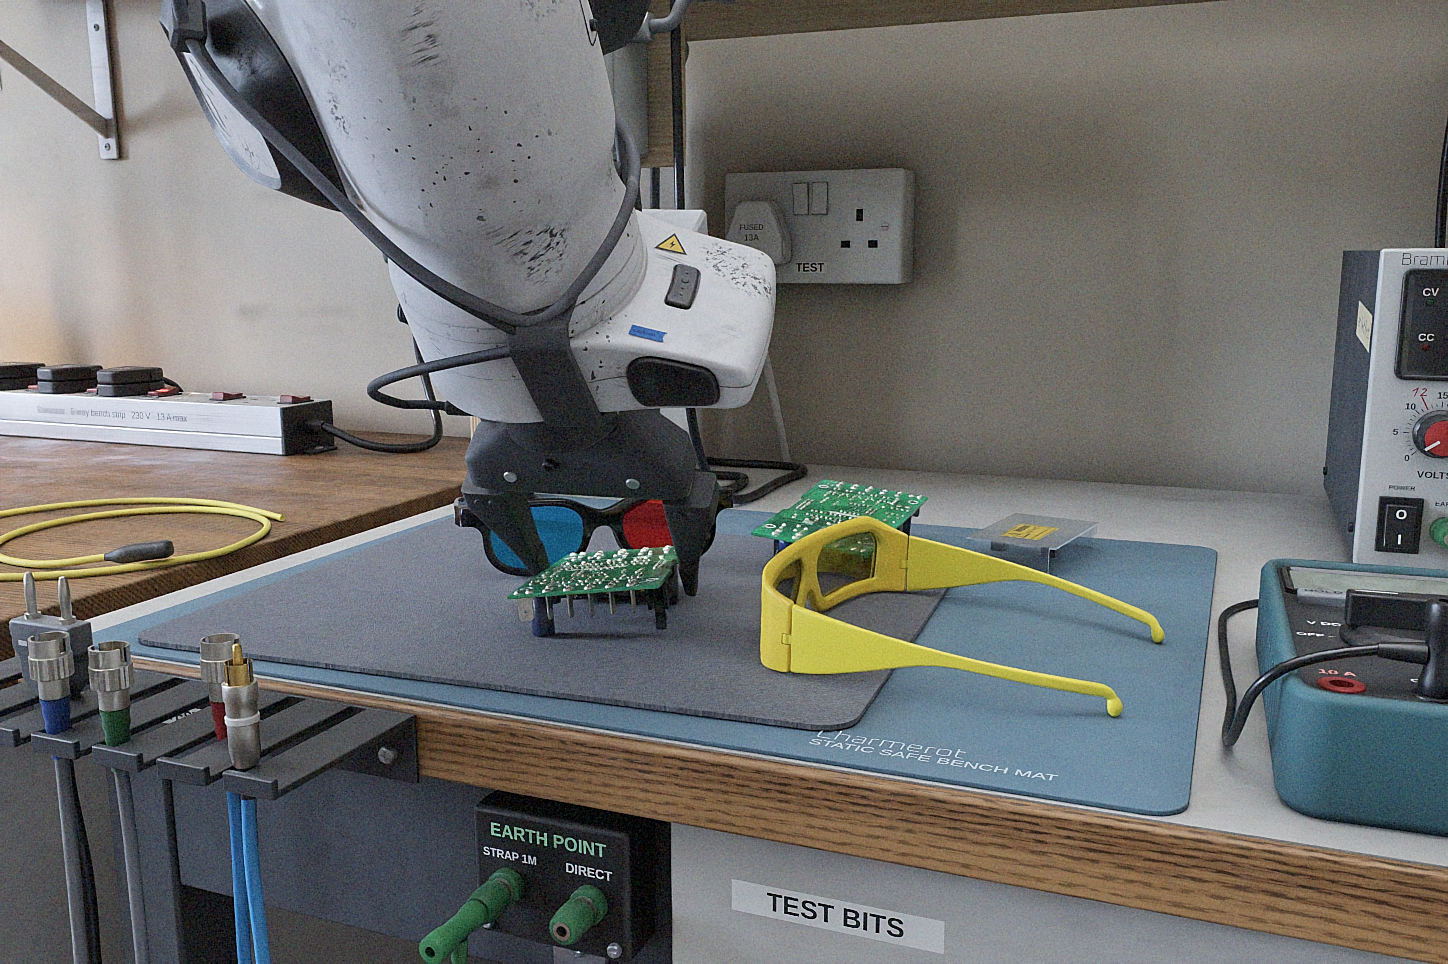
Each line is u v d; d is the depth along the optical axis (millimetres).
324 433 1119
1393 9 840
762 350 435
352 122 358
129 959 611
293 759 434
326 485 939
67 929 668
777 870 443
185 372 1312
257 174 427
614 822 467
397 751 481
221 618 580
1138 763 417
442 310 407
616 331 420
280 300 1247
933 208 982
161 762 424
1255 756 427
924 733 444
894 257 959
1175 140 906
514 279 396
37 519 823
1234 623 579
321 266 1220
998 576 594
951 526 778
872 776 414
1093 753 425
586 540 657
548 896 477
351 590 627
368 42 334
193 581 707
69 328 1365
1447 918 347
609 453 495
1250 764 420
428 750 477
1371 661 412
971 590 631
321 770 428
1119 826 379
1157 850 375
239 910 473
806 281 990
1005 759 421
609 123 390
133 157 1288
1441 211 833
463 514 638
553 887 475
